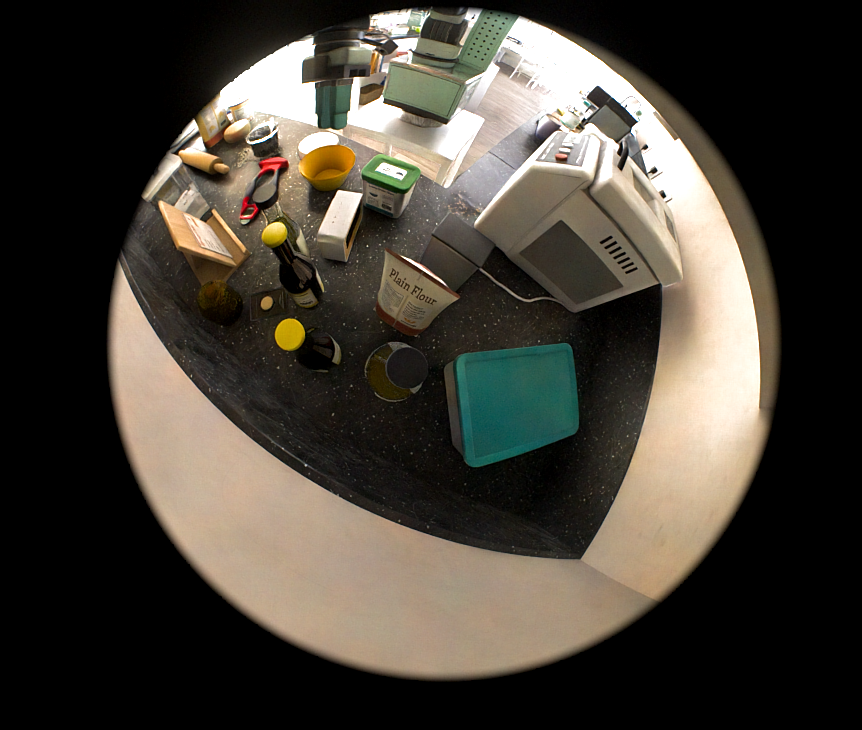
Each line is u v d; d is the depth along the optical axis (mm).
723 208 69
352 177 477
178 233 205
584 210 329
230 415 190
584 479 419
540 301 576
